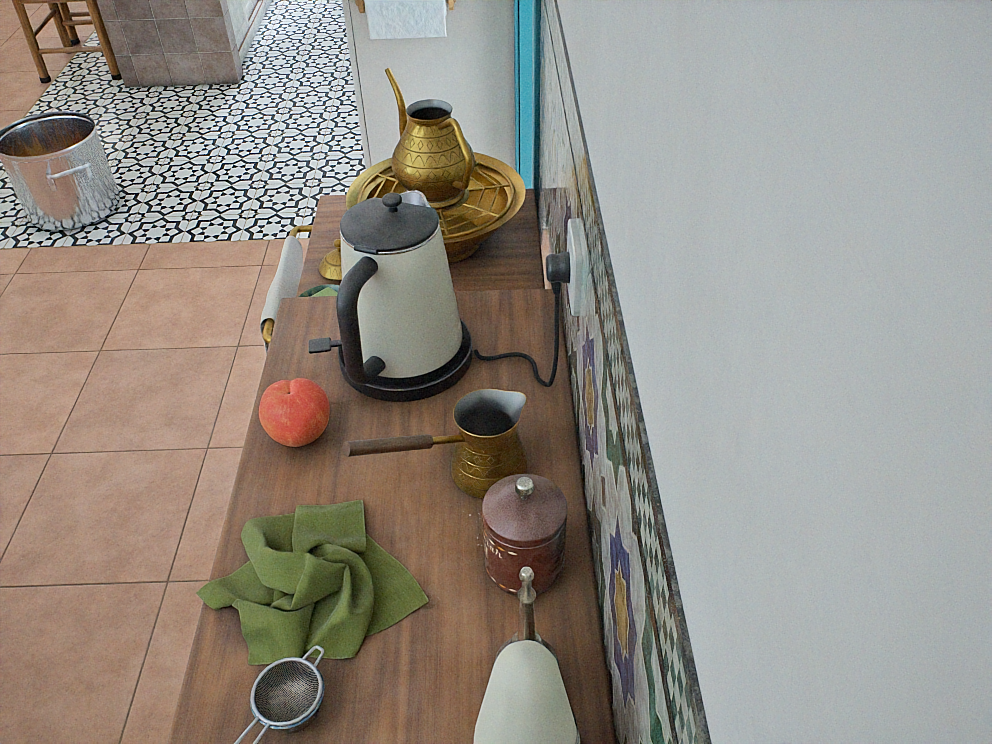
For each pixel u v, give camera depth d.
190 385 2.415
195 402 2.365
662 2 0.493
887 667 0.232
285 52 4.100
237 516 0.985
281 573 0.885
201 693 0.829
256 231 2.978
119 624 1.866
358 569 0.900
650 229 0.553
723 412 0.391
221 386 2.409
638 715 0.653
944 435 0.198
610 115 0.714
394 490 1.007
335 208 1.668
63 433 2.290
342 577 0.894
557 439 1.060
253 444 1.067
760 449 0.337
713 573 0.419
